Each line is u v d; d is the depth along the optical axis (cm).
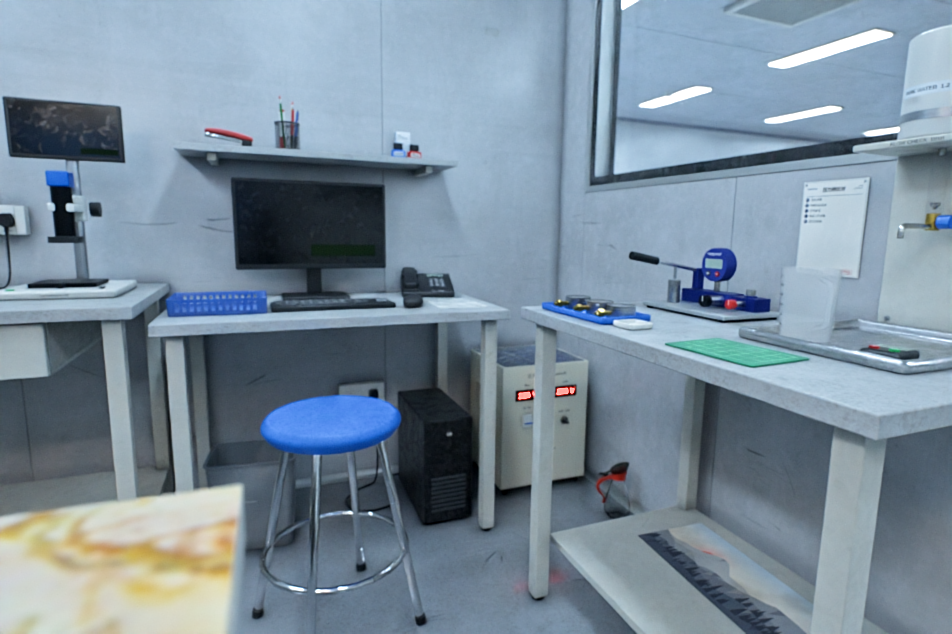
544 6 224.6
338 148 202.2
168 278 187.3
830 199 126.8
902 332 108.0
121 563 20.0
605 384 214.6
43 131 152.8
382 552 171.2
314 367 210.4
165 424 186.9
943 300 102.4
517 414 205.2
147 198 181.6
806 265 133.1
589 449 227.4
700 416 162.4
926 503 111.5
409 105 209.7
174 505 24.2
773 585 130.6
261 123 191.3
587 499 207.3
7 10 161.4
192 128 183.6
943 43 90.0
